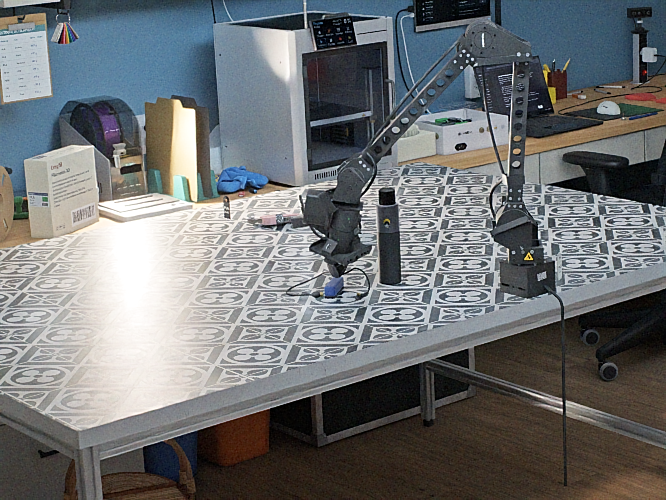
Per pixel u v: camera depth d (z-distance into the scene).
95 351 3.268
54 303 3.624
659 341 5.810
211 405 2.997
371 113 5.007
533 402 4.694
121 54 5.074
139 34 5.102
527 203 4.342
